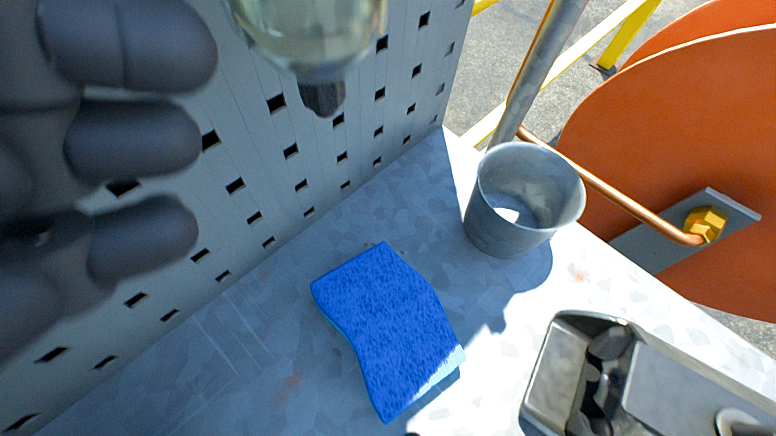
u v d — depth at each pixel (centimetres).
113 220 6.5
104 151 5.7
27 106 5.1
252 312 25.2
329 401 22.7
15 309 5.4
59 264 5.8
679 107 33.2
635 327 21.9
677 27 39.7
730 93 30.3
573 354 24.8
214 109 15.4
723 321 117.2
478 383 23.9
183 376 22.9
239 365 23.4
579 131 41.7
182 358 23.4
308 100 11.3
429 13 22.4
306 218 27.8
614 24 124.4
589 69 181.0
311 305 25.7
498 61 179.7
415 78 26.2
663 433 17.4
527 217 30.8
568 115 162.6
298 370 23.5
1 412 18.4
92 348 19.8
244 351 23.9
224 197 19.4
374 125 26.2
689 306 27.8
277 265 27.1
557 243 29.9
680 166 36.1
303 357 23.9
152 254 6.8
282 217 25.1
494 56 181.6
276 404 22.4
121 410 21.9
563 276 28.3
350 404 22.7
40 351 17.4
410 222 29.9
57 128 5.3
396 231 29.4
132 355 22.8
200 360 23.4
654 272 43.3
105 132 5.7
